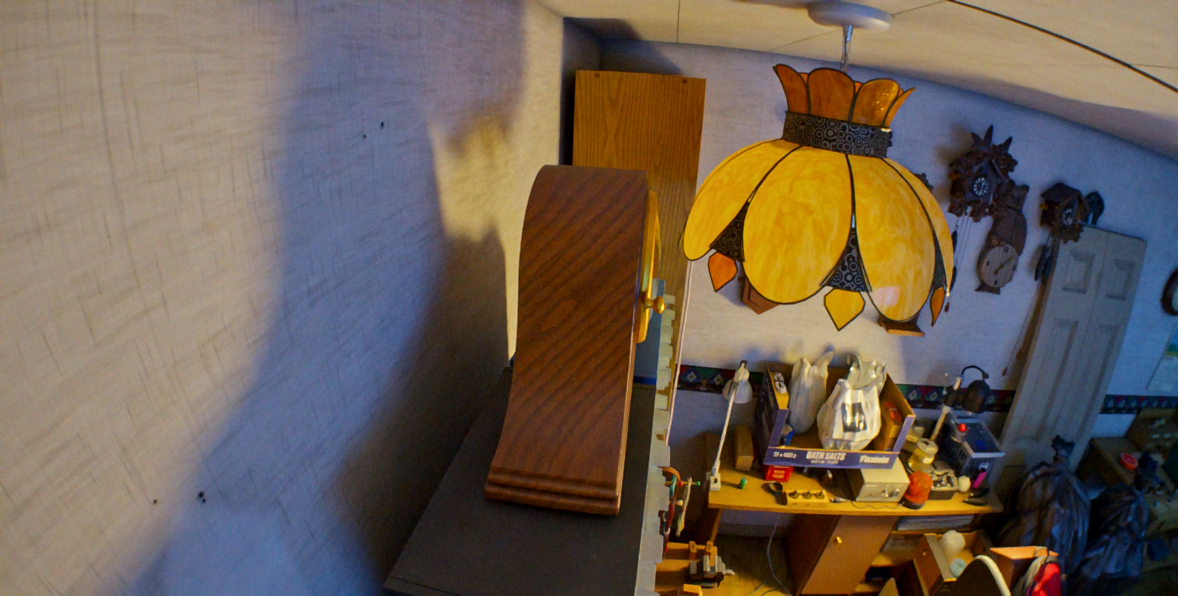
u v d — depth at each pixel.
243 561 0.269
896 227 0.538
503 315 0.868
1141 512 1.199
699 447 2.192
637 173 0.472
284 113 0.292
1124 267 1.468
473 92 0.617
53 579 0.126
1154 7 0.201
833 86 0.574
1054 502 1.385
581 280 0.427
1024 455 1.745
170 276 0.215
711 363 2.010
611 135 1.125
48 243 0.139
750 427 2.109
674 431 2.175
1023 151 1.451
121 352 0.184
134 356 0.193
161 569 0.197
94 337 0.167
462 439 0.711
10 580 0.101
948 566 1.537
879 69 1.415
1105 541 1.287
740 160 0.677
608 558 0.342
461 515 0.371
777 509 1.708
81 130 0.147
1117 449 1.727
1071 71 0.520
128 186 0.181
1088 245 1.478
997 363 1.799
